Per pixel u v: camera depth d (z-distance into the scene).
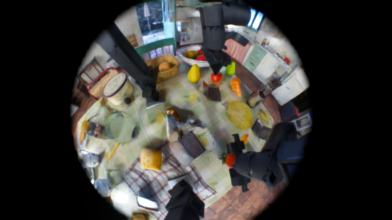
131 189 0.176
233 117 0.339
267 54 1.137
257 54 1.373
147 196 0.177
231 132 0.312
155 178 0.217
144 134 0.282
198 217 0.071
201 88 0.395
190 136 0.294
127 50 0.118
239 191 0.713
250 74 1.836
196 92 0.382
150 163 0.207
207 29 0.114
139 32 1.283
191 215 0.069
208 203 0.185
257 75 1.789
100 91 0.431
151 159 0.214
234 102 0.374
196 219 0.064
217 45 0.145
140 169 0.222
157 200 0.176
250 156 0.118
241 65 1.985
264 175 0.060
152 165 0.206
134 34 1.224
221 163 0.258
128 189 0.173
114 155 0.223
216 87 0.403
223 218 0.499
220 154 0.273
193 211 0.079
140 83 0.214
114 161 0.212
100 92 0.435
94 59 0.828
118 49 0.099
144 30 3.549
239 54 1.823
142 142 0.268
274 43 0.966
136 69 0.168
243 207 0.563
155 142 0.275
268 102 1.458
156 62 0.419
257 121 0.343
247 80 1.674
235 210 0.555
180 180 0.217
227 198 0.675
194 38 2.169
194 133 0.302
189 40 2.255
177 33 1.884
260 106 0.389
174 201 0.103
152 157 0.218
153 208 0.154
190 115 0.312
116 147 0.235
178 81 0.405
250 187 0.724
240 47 1.629
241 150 0.170
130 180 0.194
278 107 1.451
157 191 0.195
